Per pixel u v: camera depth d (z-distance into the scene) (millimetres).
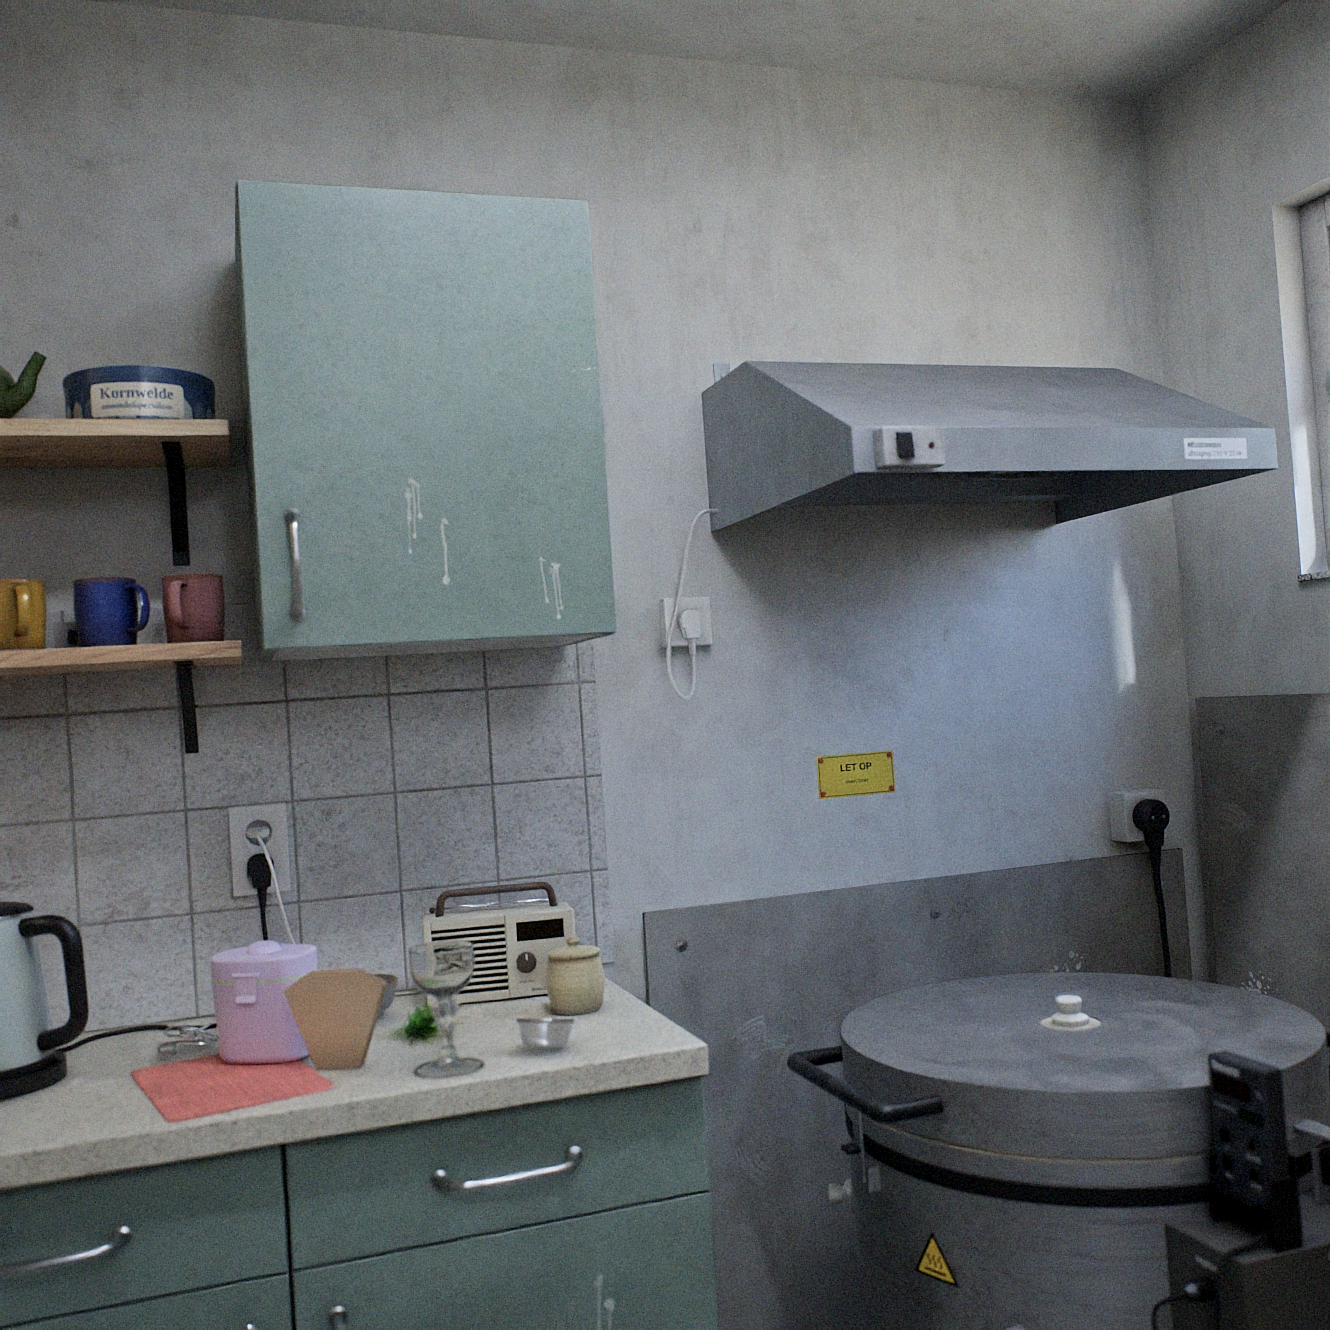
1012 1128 1497
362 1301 1462
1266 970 2300
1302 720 2191
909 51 2264
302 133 2027
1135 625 2465
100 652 1698
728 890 2186
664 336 2198
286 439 1705
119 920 1889
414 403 1759
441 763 2043
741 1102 2142
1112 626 2449
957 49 2268
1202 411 1973
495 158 2122
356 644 1720
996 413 1840
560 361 1825
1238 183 2303
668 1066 1565
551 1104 1539
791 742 2235
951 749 2330
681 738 2173
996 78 2387
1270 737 2261
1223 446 1880
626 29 2126
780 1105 2163
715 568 2207
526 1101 1510
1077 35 2247
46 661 1677
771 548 2240
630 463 2169
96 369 1733
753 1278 2134
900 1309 1623
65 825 1872
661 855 2153
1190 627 2479
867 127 2338
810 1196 2171
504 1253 1514
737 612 2215
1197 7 2179
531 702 2092
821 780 2248
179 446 1794
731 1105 2136
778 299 2267
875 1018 1856
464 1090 1489
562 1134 1542
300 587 1660
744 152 2260
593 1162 1552
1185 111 2417
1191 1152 1457
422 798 2031
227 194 1988
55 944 1860
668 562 2181
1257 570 2310
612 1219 1555
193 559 1948
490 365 1794
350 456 1729
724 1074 2135
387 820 2013
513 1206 1520
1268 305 2253
